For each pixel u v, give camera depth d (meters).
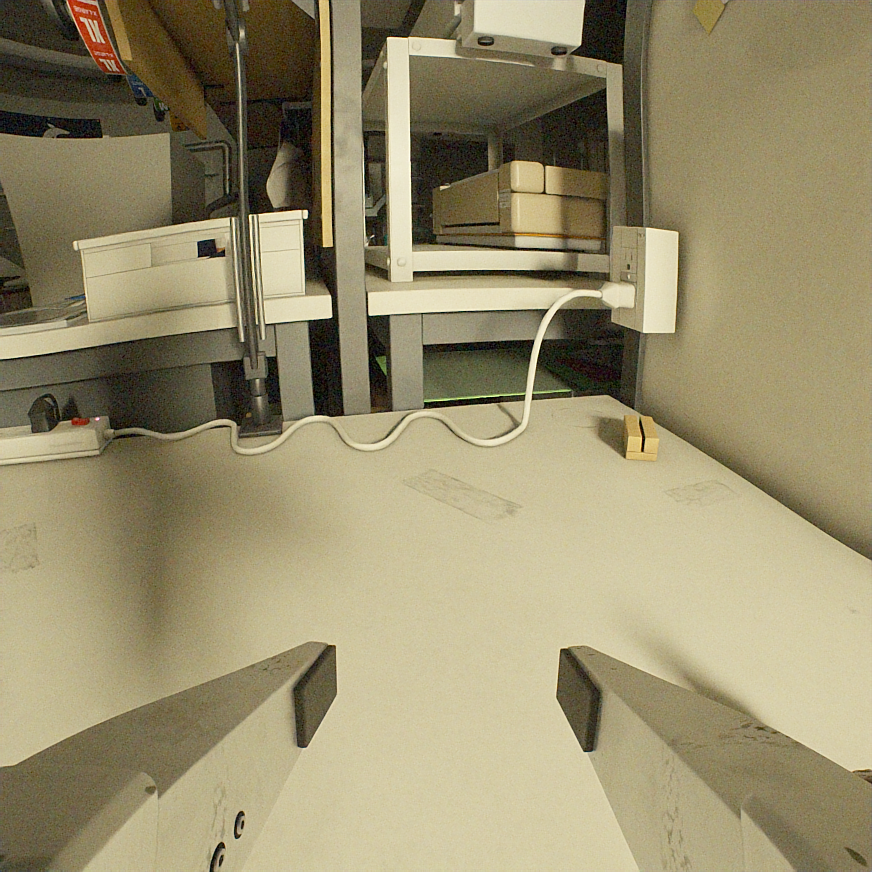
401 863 0.166
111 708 0.228
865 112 0.324
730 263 0.474
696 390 0.565
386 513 0.436
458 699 0.252
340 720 0.237
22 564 0.343
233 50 0.425
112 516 0.421
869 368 0.334
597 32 3.337
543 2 0.597
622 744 0.075
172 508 0.439
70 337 0.595
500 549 0.383
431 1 0.747
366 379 0.708
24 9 3.108
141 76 0.623
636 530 0.399
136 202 2.605
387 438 0.570
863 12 0.329
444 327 0.746
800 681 0.234
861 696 0.224
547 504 0.444
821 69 0.348
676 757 0.055
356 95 0.575
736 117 0.421
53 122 4.459
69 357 0.636
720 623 0.287
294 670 0.098
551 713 0.239
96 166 2.471
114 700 0.233
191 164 3.194
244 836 0.063
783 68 0.373
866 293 0.330
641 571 0.348
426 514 0.433
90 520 0.413
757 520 0.398
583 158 4.854
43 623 0.284
